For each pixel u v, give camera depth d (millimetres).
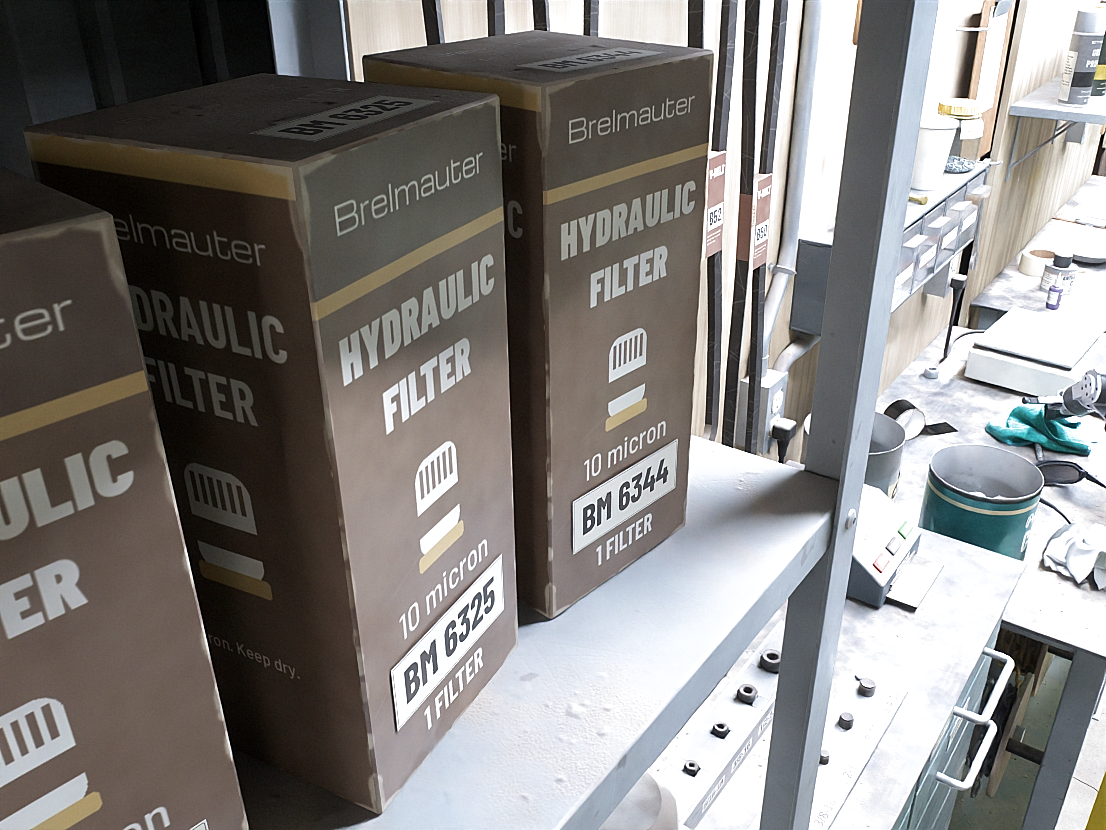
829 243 1444
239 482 323
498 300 367
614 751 396
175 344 309
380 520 327
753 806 1009
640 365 455
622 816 611
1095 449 1868
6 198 230
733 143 1213
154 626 263
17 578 231
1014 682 2279
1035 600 1480
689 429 503
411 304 318
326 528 312
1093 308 2477
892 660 1195
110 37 785
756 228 1188
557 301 396
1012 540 1445
